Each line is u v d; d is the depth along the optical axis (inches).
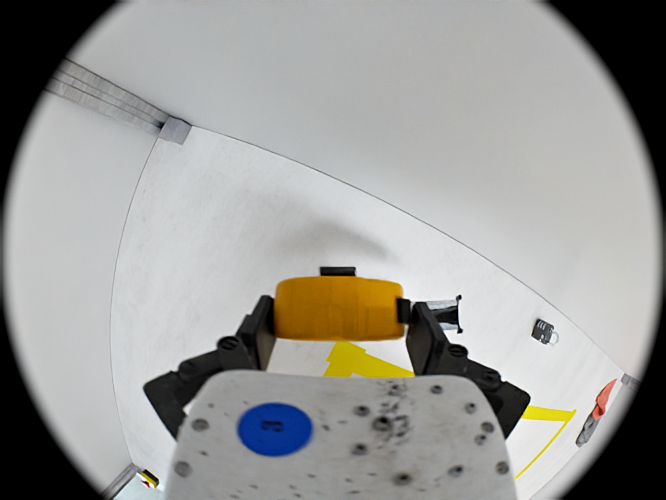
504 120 2.53
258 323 4.62
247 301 14.08
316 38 2.66
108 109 7.05
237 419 2.26
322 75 3.79
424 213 11.11
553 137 2.00
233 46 3.31
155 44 3.01
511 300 12.89
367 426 2.28
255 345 4.38
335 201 13.36
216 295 14.22
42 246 6.16
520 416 2.52
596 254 3.28
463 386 2.86
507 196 4.68
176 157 13.92
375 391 2.88
